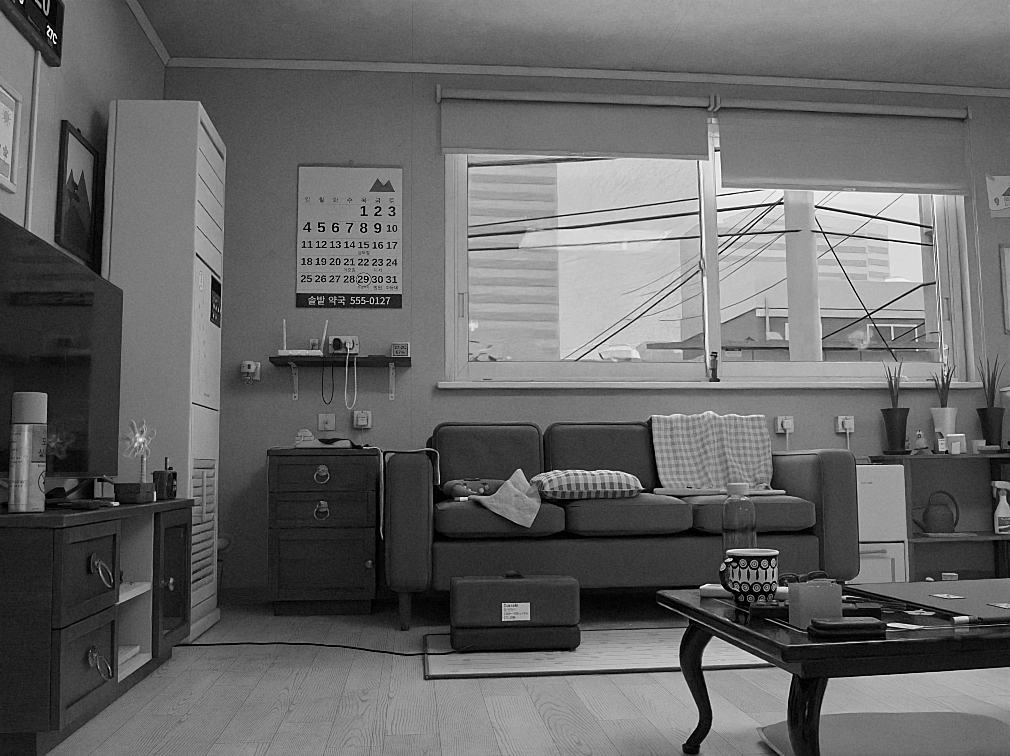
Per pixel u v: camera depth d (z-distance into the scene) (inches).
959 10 141.18
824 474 129.61
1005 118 171.33
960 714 70.15
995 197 169.42
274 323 154.22
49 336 86.82
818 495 130.04
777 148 165.32
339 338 153.55
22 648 66.99
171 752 69.95
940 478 163.08
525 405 157.03
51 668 67.13
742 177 164.11
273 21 144.20
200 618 121.89
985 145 170.34
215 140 131.08
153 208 119.01
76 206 114.64
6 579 67.35
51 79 106.81
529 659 103.03
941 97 170.39
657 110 163.76
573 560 125.43
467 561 124.03
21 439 70.38
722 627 58.11
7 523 67.52
